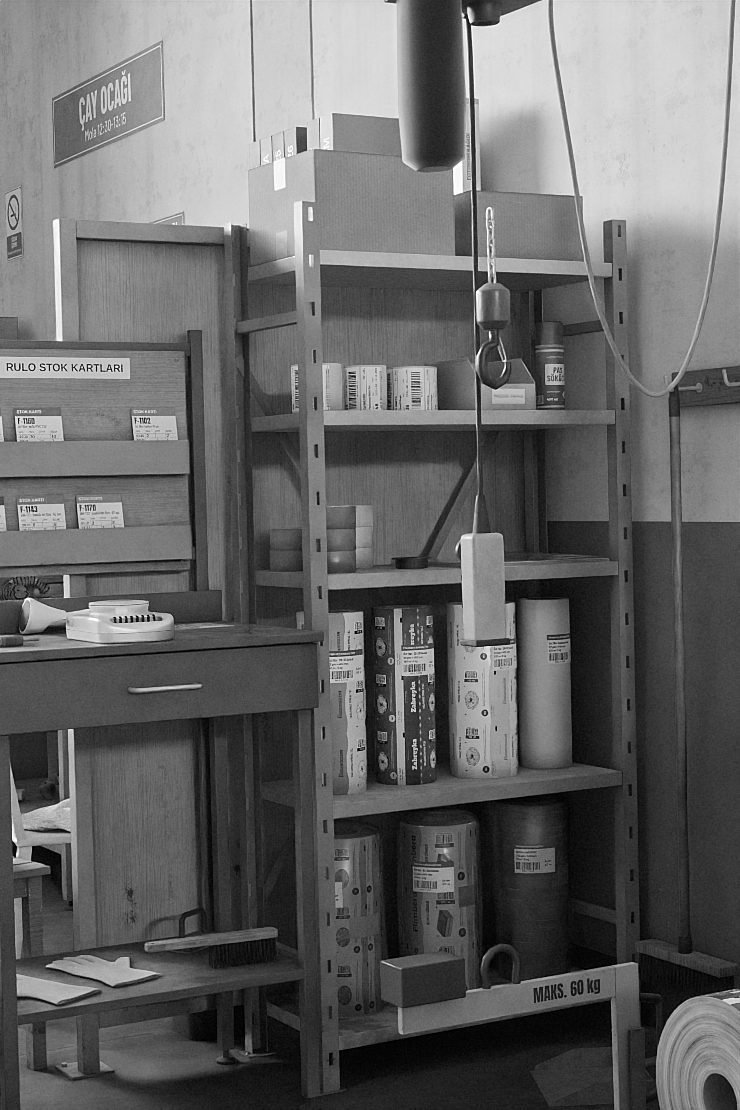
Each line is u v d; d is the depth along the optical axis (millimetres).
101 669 3771
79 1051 4339
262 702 3944
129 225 4346
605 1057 4300
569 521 4826
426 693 4408
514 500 4896
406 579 4235
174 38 6764
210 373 4476
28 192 8085
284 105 6067
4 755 3698
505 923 4608
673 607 4324
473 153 3270
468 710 4469
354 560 4237
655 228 4488
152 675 3824
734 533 4287
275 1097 4144
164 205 6889
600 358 4690
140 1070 4361
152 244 4400
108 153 7319
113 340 4358
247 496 4455
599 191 4669
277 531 4369
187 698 3862
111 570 4291
